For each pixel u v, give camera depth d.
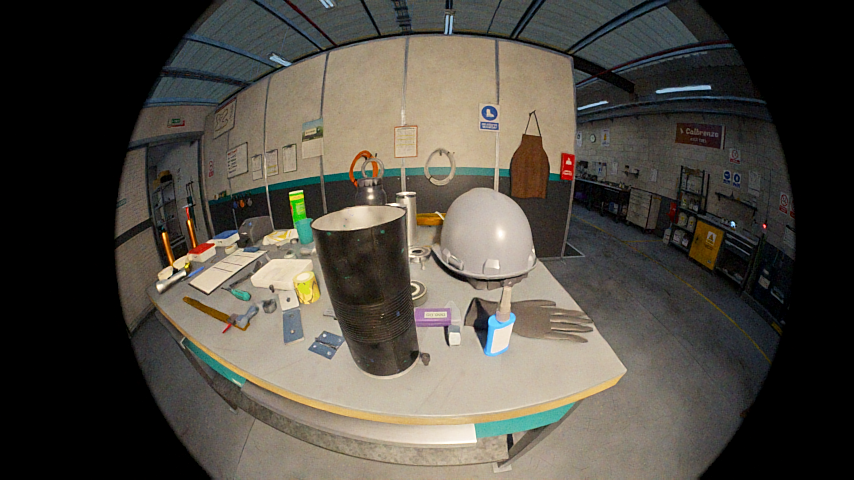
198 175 1.477
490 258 0.389
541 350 0.272
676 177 2.751
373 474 0.454
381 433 0.185
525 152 1.926
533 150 1.928
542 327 0.311
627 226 4.198
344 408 0.177
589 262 2.419
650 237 3.448
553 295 0.405
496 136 1.941
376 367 0.215
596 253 2.682
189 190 1.532
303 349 0.243
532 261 0.413
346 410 0.181
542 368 0.241
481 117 1.859
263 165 1.786
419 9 2.144
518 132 1.935
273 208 1.998
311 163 1.879
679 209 2.790
